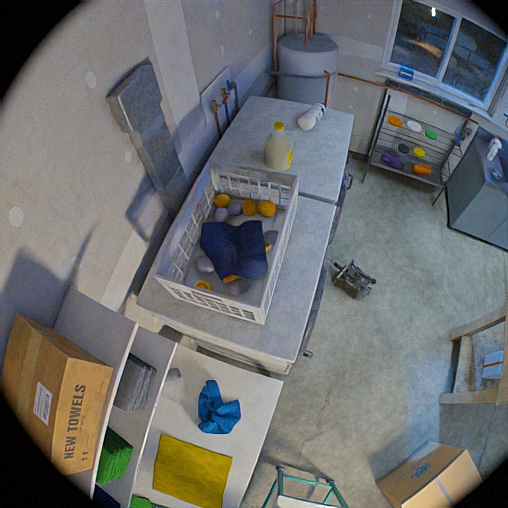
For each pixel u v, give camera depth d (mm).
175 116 1065
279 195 1146
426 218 2772
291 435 1879
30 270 534
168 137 985
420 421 1855
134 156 899
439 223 2745
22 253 496
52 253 617
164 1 645
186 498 965
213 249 1092
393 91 2207
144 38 673
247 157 1375
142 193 1020
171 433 1158
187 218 994
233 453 1124
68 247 684
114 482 660
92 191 738
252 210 1167
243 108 1572
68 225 666
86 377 493
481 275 2455
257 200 1215
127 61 659
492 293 2355
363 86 2286
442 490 1076
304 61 1749
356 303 2379
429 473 1258
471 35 4689
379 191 2924
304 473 1710
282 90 2102
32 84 363
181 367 1331
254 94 1879
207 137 1422
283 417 1953
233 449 1135
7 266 444
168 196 1122
